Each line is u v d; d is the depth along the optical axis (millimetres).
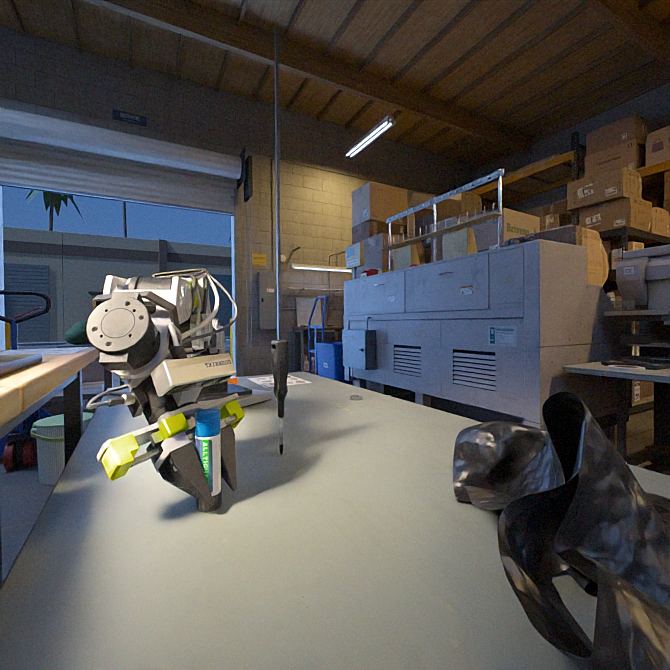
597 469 265
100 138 4583
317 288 6565
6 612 238
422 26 4552
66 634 221
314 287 6536
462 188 2560
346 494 396
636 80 5639
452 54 5038
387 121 5198
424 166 7801
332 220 6707
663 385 2030
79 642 215
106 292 395
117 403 358
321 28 4561
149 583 263
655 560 243
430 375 2371
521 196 7285
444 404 3299
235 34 4386
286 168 6259
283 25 4506
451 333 2205
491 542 308
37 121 4271
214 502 365
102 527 337
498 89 5815
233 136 5813
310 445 556
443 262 2242
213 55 4992
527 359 1765
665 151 4611
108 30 4541
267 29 4564
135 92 5135
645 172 4718
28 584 264
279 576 269
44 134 4333
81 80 4825
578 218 5488
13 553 1607
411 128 6892
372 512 358
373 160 7149
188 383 351
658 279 1832
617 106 5972
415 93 5779
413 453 518
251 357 5978
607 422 2027
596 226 3995
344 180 6828
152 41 4729
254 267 5994
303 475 447
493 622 226
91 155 4822
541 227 5981
